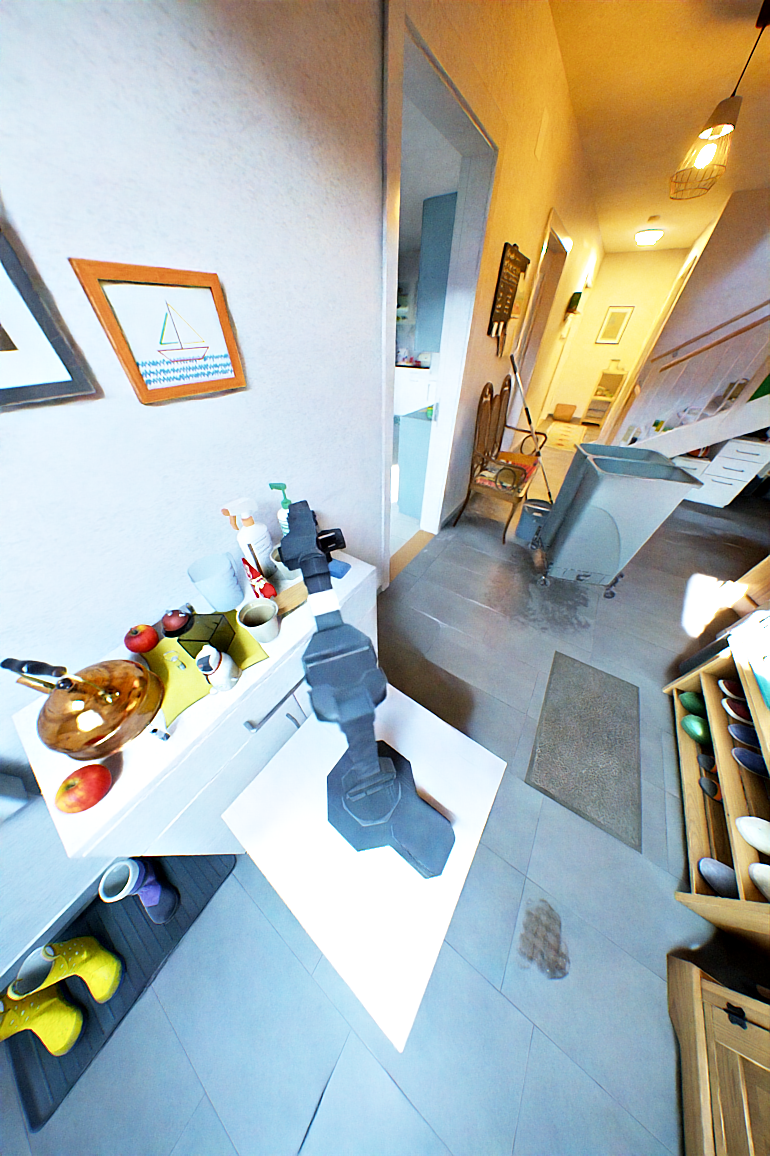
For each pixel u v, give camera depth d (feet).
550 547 6.423
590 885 2.997
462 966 2.598
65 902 2.681
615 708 4.449
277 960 2.620
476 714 4.437
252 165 1.712
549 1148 1.941
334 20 1.724
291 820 1.868
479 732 4.235
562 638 5.511
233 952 2.650
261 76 1.569
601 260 13.829
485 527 8.514
